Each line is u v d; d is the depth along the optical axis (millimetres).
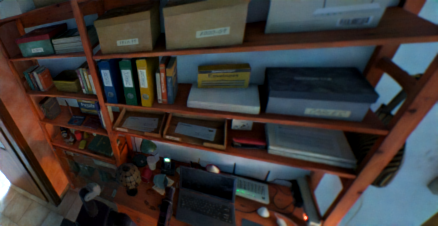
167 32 907
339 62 878
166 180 1582
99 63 1187
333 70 837
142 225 1633
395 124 679
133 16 943
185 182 1454
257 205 1295
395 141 702
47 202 2550
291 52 941
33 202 2635
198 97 1064
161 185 1520
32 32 1527
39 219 2412
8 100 1779
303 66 948
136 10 972
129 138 1844
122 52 1087
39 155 2155
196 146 1171
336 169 871
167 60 1081
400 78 689
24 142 1949
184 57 1207
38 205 2576
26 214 2518
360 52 829
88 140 2004
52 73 1937
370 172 796
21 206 2636
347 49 843
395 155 750
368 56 824
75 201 2473
